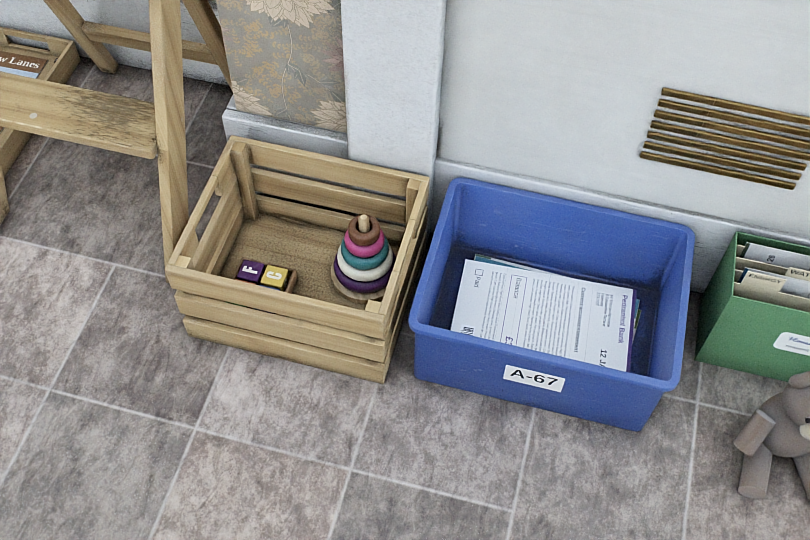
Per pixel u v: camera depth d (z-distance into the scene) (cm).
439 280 155.9
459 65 132.4
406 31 124.7
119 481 139.4
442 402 147.6
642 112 130.5
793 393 130.0
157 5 129.5
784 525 136.8
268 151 151.4
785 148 128.5
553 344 150.6
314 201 159.5
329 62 140.3
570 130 137.2
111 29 169.8
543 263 161.5
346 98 138.8
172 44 136.1
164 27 132.1
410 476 140.6
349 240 149.2
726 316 140.1
